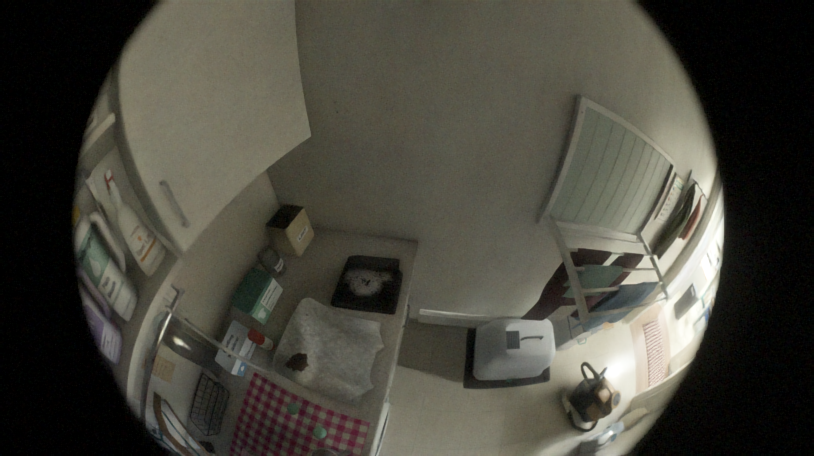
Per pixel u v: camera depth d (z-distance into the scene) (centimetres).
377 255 84.1
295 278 75.2
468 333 137.3
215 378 37.5
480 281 101.5
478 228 78.3
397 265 77.8
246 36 24.3
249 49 27.4
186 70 14.7
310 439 30.7
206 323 47.4
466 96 47.9
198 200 27.5
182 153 21.4
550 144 49.4
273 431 29.7
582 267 45.5
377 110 56.0
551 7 20.3
